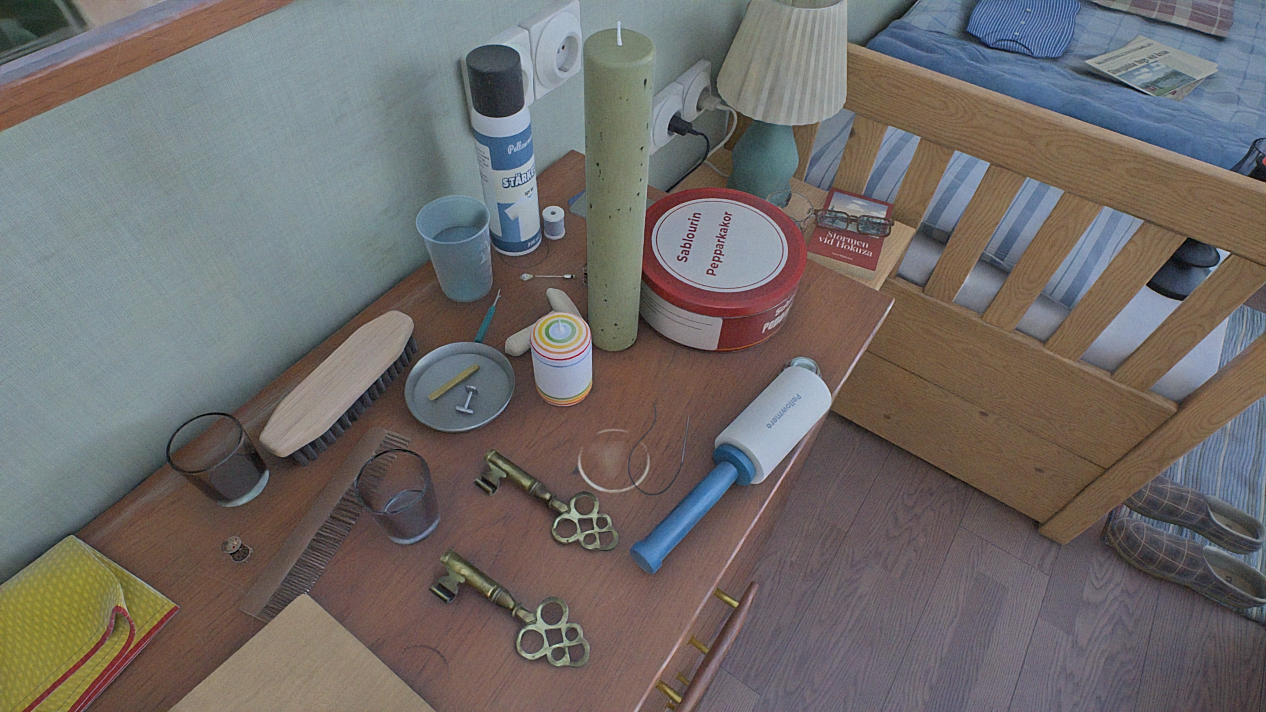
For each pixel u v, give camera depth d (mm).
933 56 1579
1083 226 1034
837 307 725
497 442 612
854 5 1642
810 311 720
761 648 1330
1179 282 1211
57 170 434
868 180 1296
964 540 1479
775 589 1402
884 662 1320
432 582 533
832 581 1416
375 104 614
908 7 2102
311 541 547
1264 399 1731
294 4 510
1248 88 1639
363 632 509
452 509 571
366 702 476
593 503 578
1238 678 1321
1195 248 1195
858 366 1495
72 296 477
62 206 446
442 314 703
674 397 647
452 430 599
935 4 1870
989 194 1087
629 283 609
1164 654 1344
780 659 1319
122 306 510
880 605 1388
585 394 638
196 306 561
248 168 541
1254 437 1659
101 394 529
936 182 1126
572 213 806
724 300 628
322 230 632
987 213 1109
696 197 718
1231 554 1472
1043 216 1191
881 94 1081
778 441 569
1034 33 1705
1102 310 1101
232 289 582
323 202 618
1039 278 1128
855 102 1114
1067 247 1069
